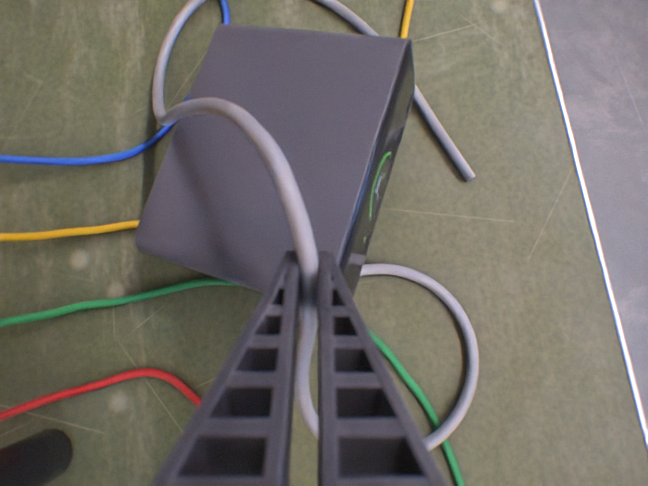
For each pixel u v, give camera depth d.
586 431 0.195
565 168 0.217
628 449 0.193
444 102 0.225
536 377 0.200
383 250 0.212
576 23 1.169
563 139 0.220
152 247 0.160
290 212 0.105
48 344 0.209
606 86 1.134
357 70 0.151
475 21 0.233
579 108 1.126
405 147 0.221
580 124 1.118
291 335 0.086
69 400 0.204
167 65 0.234
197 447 0.066
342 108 0.149
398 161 0.220
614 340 0.201
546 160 0.218
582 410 0.196
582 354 0.201
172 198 0.160
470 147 0.220
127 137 0.227
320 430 0.067
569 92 1.134
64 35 0.239
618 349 0.201
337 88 0.151
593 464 0.192
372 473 0.074
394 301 0.208
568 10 1.177
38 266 0.216
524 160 0.218
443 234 0.213
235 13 0.238
